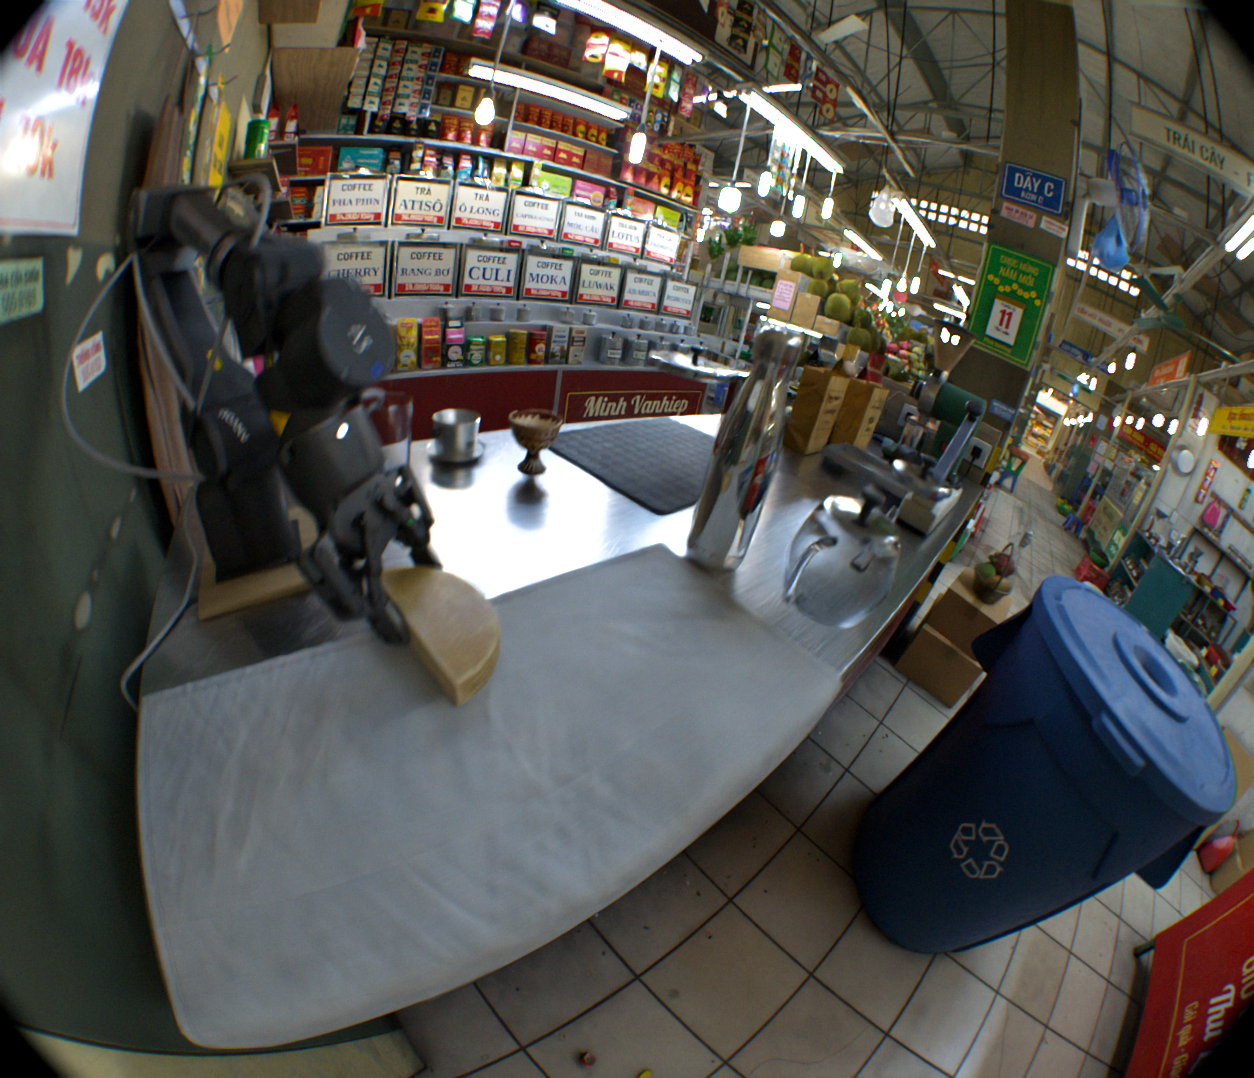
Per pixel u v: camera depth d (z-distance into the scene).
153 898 0.086
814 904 0.788
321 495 0.240
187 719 0.189
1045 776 0.439
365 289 0.207
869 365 1.054
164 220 0.177
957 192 4.518
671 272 2.365
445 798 0.217
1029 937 0.550
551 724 0.279
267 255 0.180
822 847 0.935
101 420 0.264
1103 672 0.394
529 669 0.317
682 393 2.518
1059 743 0.425
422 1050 0.384
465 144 2.250
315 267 0.216
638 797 0.242
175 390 0.463
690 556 0.475
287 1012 0.078
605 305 2.175
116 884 0.100
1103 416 5.392
